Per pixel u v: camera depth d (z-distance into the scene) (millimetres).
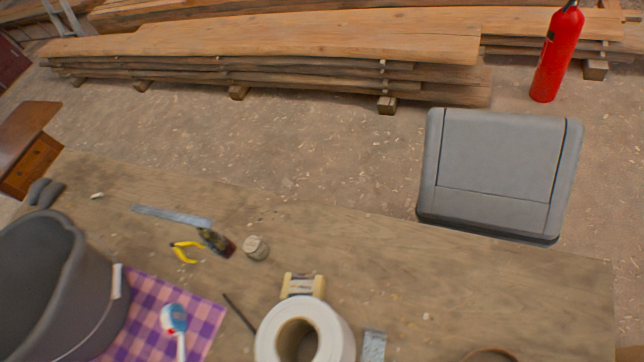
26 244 715
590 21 1582
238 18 2590
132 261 841
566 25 1318
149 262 824
